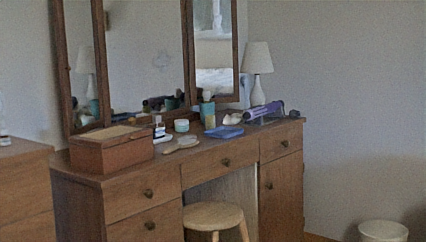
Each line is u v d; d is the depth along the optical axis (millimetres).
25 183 1427
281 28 2765
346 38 2528
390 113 2442
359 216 2639
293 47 2735
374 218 2586
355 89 2540
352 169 2622
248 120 2335
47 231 1492
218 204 2285
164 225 1891
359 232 2388
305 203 2846
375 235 2513
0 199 1378
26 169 1425
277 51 2806
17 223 1421
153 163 1833
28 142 1520
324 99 2663
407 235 2338
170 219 1911
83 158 1761
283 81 2812
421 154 2376
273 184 2382
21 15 1927
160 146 2067
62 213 1859
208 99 2461
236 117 2420
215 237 2070
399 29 2350
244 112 2337
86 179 1699
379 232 2509
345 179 2658
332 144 2675
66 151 2049
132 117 2068
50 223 1497
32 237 1459
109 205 1697
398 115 2418
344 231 2712
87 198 1735
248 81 2964
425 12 2263
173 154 1941
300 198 2568
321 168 2742
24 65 1954
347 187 2658
